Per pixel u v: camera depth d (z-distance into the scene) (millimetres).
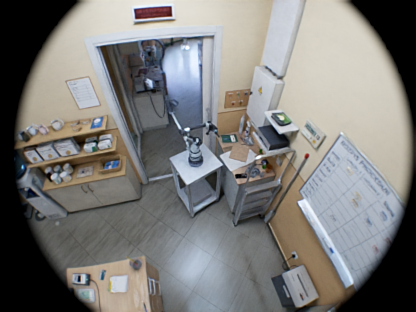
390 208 798
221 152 2368
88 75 1454
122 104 3136
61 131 1585
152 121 3543
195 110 4253
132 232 2280
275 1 1311
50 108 1526
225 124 2375
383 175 842
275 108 1736
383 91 772
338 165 1131
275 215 2160
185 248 2185
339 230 1186
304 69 1289
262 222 2454
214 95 1989
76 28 1162
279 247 2160
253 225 2422
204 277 1966
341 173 1116
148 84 3175
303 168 1522
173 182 2850
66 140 1673
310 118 1338
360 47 830
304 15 1146
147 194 2684
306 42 1202
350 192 1063
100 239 2178
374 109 845
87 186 2029
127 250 2118
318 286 1492
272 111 1638
